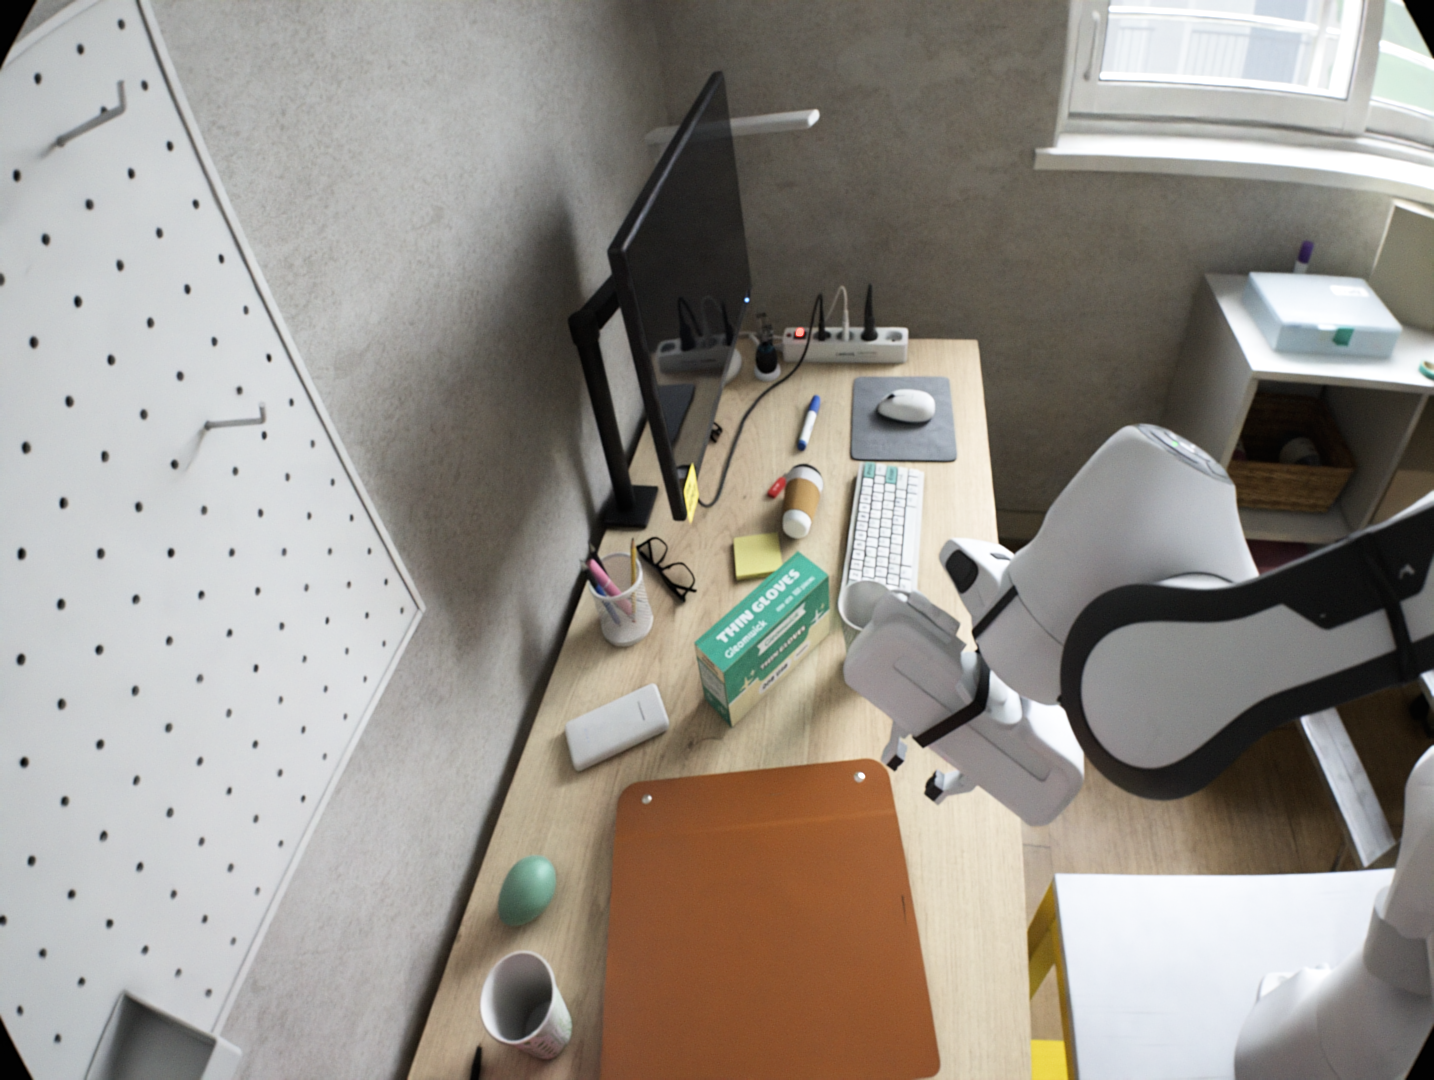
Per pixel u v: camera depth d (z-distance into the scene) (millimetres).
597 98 1198
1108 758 363
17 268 344
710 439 1387
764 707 991
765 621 944
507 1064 742
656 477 1334
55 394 377
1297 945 684
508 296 954
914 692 559
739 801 882
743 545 1180
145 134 418
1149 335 1649
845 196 1608
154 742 455
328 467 616
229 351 505
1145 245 1523
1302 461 1519
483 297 894
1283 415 1618
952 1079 684
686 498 915
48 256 363
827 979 738
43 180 352
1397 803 1440
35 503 368
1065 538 458
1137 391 1746
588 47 1147
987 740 551
